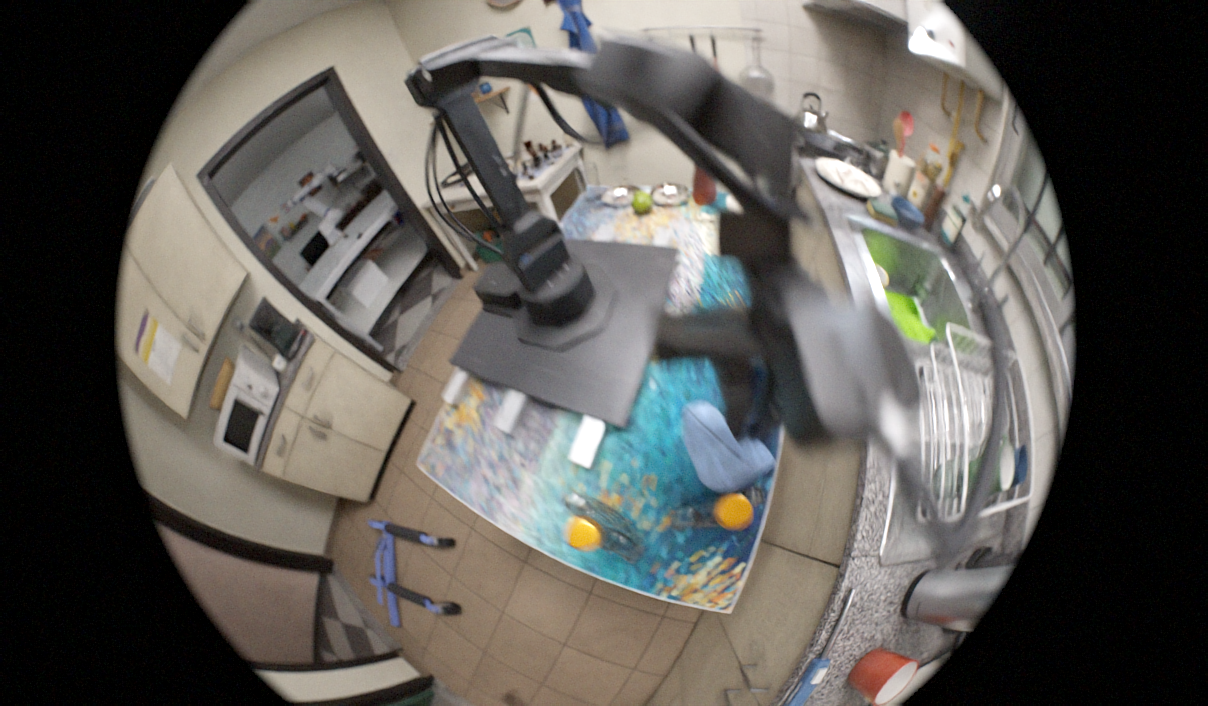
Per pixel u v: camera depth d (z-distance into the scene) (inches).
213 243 11.83
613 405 15.56
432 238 72.87
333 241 79.48
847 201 20.68
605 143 5.44
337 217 79.95
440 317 79.76
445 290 87.22
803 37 19.17
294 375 30.82
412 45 36.33
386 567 35.38
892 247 17.42
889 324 2.30
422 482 50.43
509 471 15.97
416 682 15.19
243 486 19.70
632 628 27.88
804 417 2.39
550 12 30.20
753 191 3.64
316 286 57.71
